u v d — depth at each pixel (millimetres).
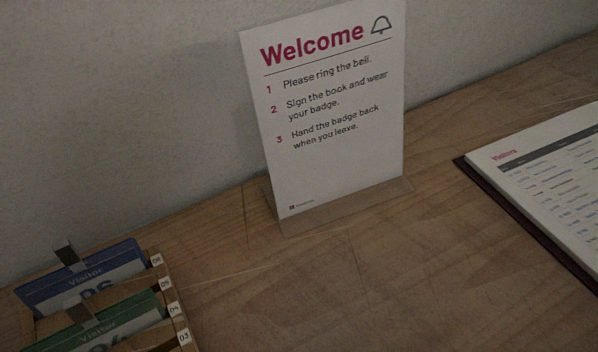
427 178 524
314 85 417
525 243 458
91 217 488
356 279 443
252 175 564
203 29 417
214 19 416
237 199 524
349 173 493
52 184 442
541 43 682
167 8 391
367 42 413
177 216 513
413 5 519
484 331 401
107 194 479
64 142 422
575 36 713
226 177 544
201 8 404
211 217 508
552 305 414
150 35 398
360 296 431
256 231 490
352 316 418
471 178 518
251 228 494
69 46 374
